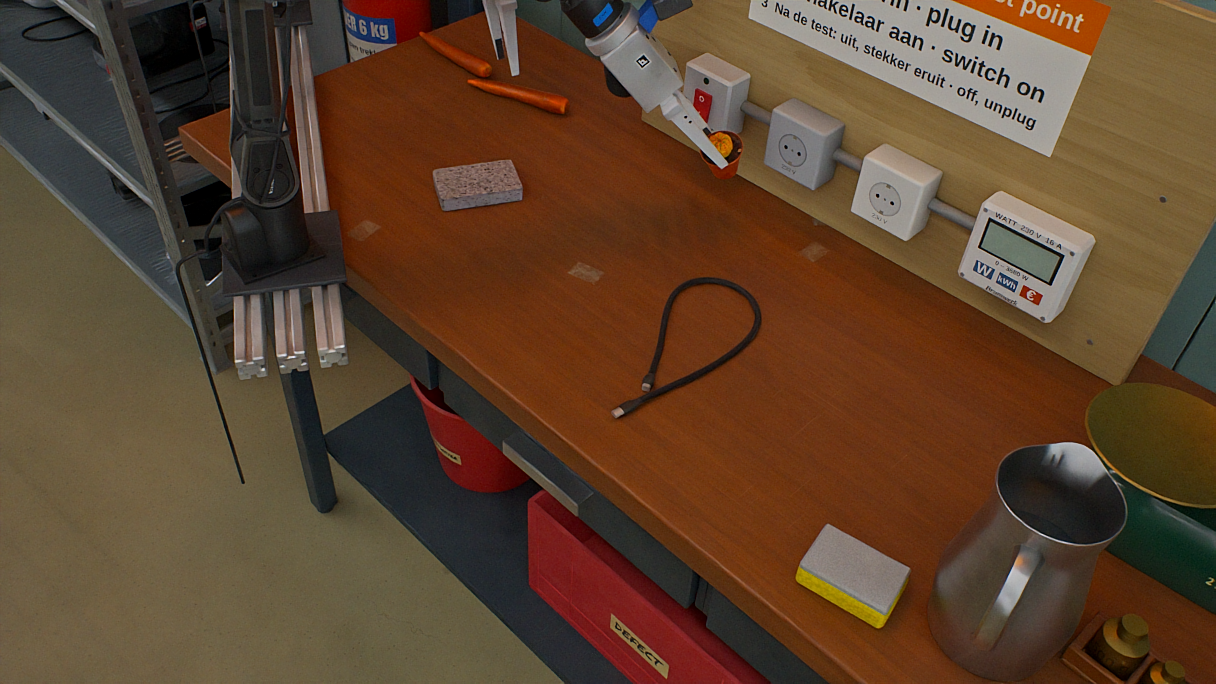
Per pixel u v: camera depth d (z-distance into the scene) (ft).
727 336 4.057
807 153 4.295
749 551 3.334
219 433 7.318
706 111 4.567
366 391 7.673
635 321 4.094
